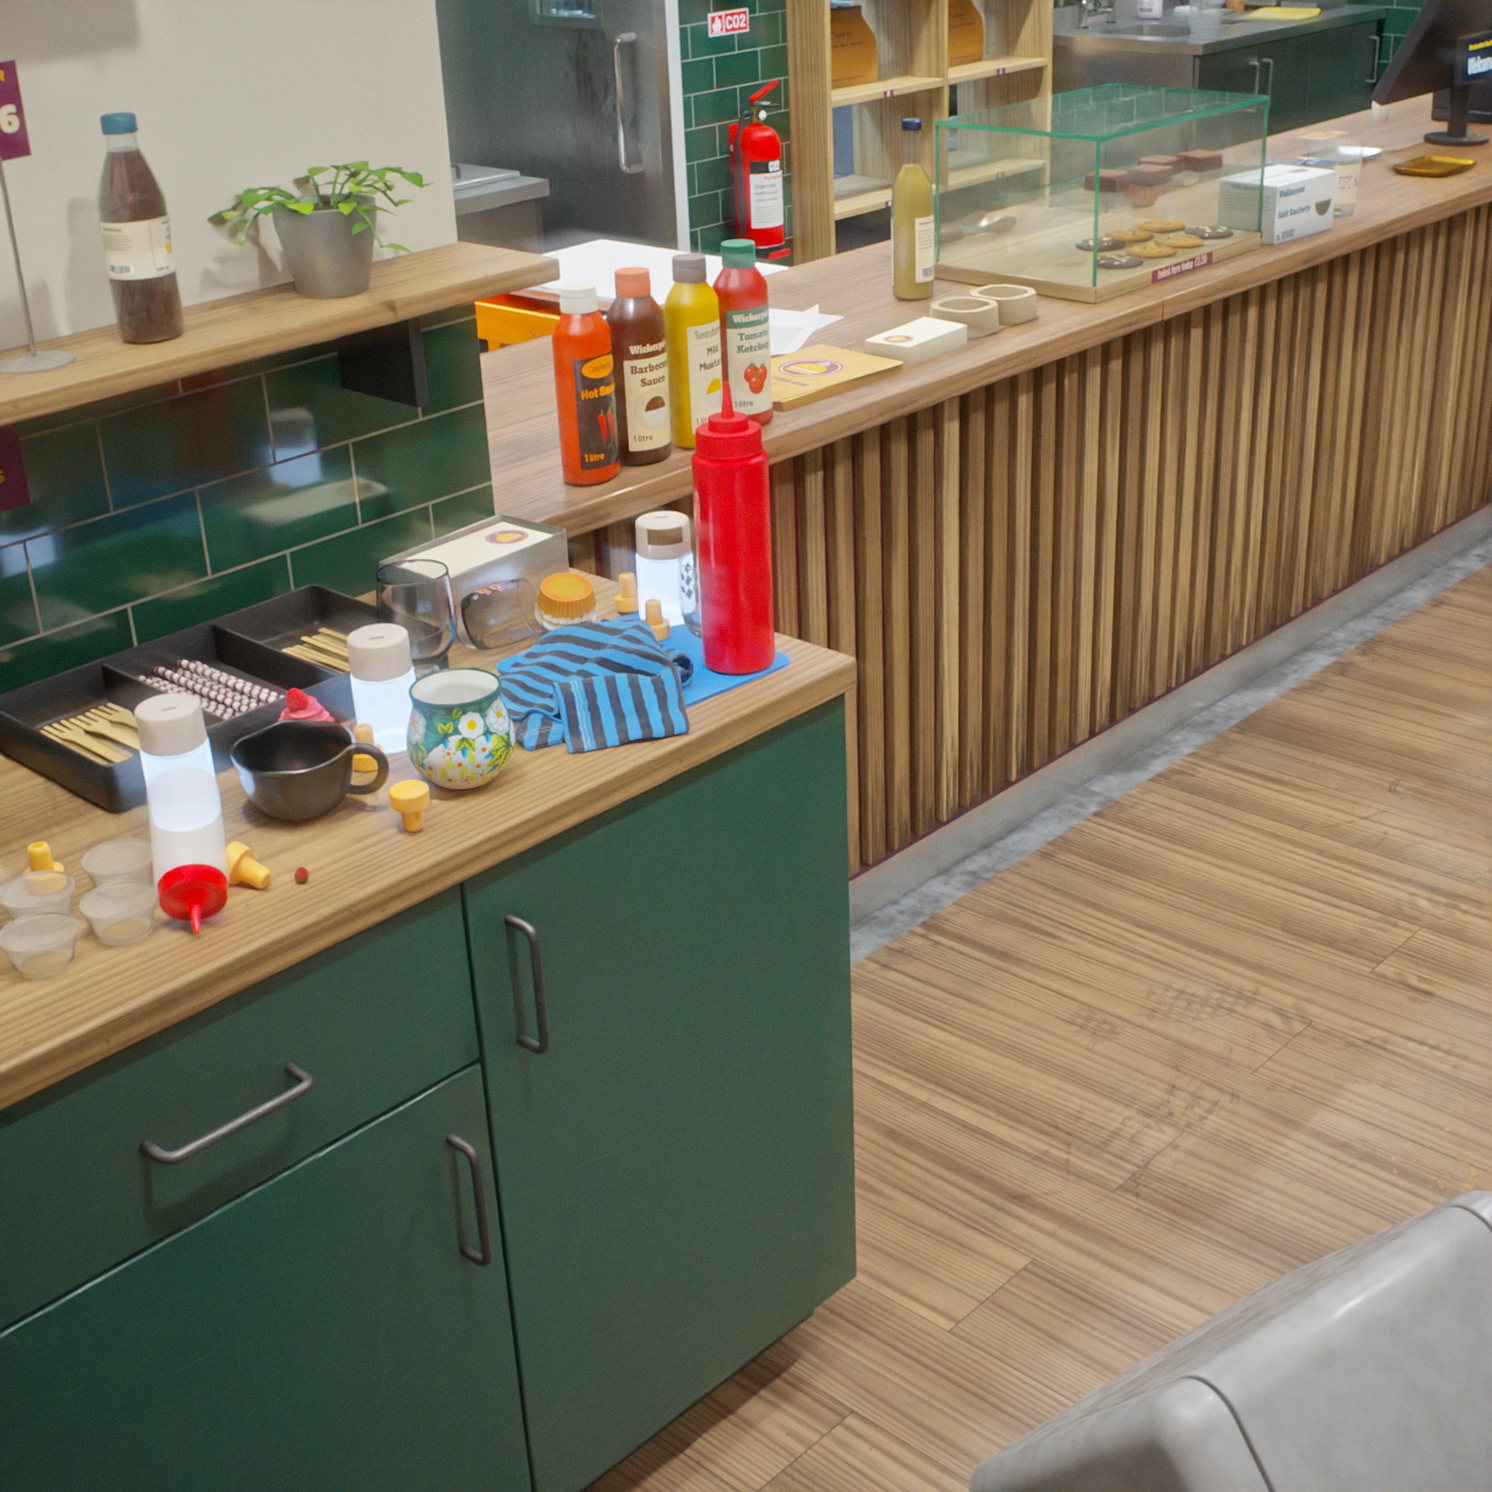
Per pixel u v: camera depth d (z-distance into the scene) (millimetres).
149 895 1709
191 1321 1697
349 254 2053
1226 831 3662
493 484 2676
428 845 1770
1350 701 4140
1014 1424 2370
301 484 2225
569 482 2650
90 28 1933
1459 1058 2996
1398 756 3905
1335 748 3948
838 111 8684
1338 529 4304
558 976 1919
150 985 1578
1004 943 3346
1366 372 4206
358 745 1800
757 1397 2428
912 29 6705
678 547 2155
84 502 2036
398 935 1754
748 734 2011
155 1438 1702
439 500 2374
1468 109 4992
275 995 1671
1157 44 6863
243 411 2145
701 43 6043
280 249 2157
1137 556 3725
